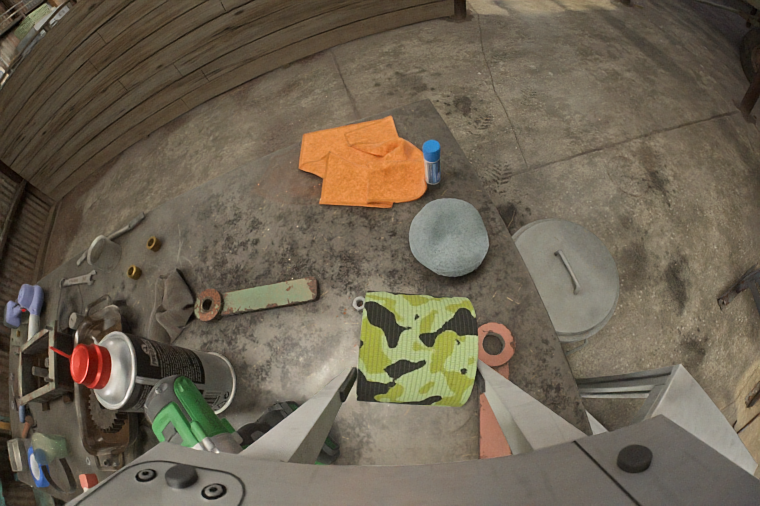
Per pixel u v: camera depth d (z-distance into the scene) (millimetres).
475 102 1698
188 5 1539
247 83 2319
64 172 2217
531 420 75
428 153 429
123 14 1364
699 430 279
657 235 1151
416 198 501
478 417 358
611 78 1599
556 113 1554
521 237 816
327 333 447
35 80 1336
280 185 584
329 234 514
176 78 2001
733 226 1020
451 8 2066
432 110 585
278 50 2101
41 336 496
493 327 382
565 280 740
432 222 390
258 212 568
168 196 1944
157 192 1999
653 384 383
